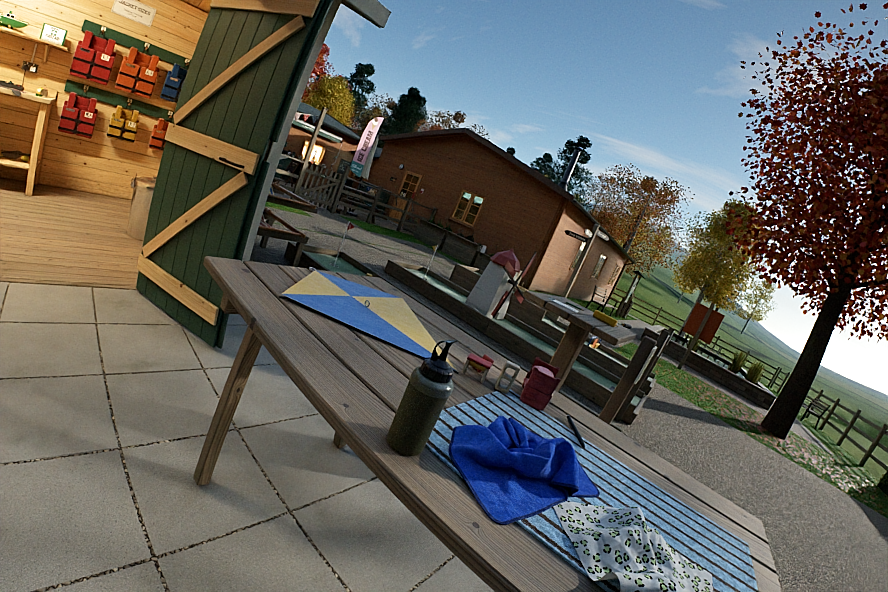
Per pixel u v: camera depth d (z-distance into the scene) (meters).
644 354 1.739
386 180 13.556
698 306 7.879
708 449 3.409
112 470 0.938
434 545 1.253
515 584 0.378
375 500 1.360
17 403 0.918
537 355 3.852
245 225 1.668
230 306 0.907
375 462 0.509
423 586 1.068
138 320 1.723
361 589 0.978
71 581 0.603
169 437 1.182
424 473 0.517
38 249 1.800
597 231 7.900
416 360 0.890
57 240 2.017
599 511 0.563
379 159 13.859
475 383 0.899
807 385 5.167
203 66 1.624
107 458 0.964
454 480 0.526
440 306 4.636
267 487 1.197
